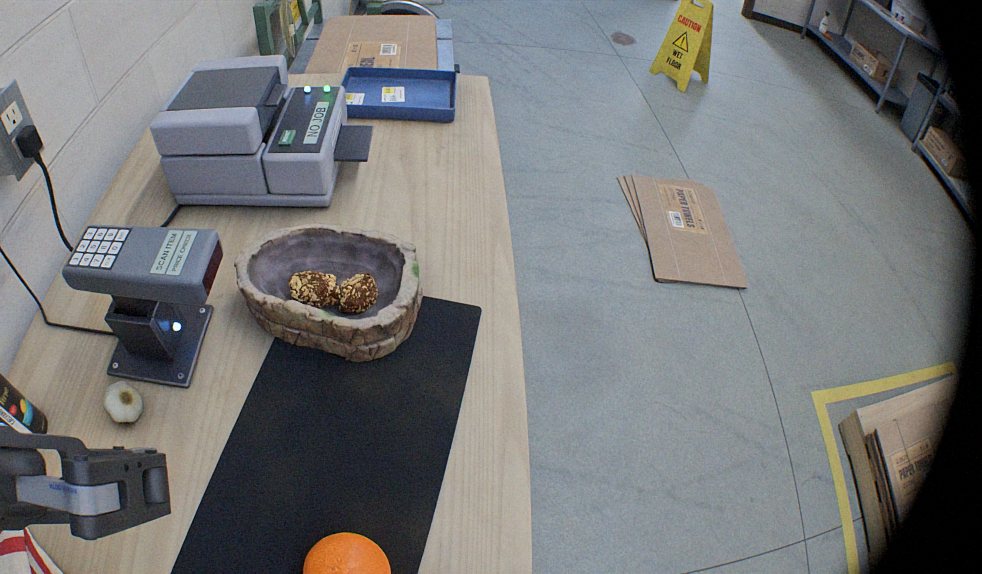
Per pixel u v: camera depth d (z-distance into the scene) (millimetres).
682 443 1330
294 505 456
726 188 2156
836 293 1673
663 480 1256
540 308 1719
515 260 1872
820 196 2127
